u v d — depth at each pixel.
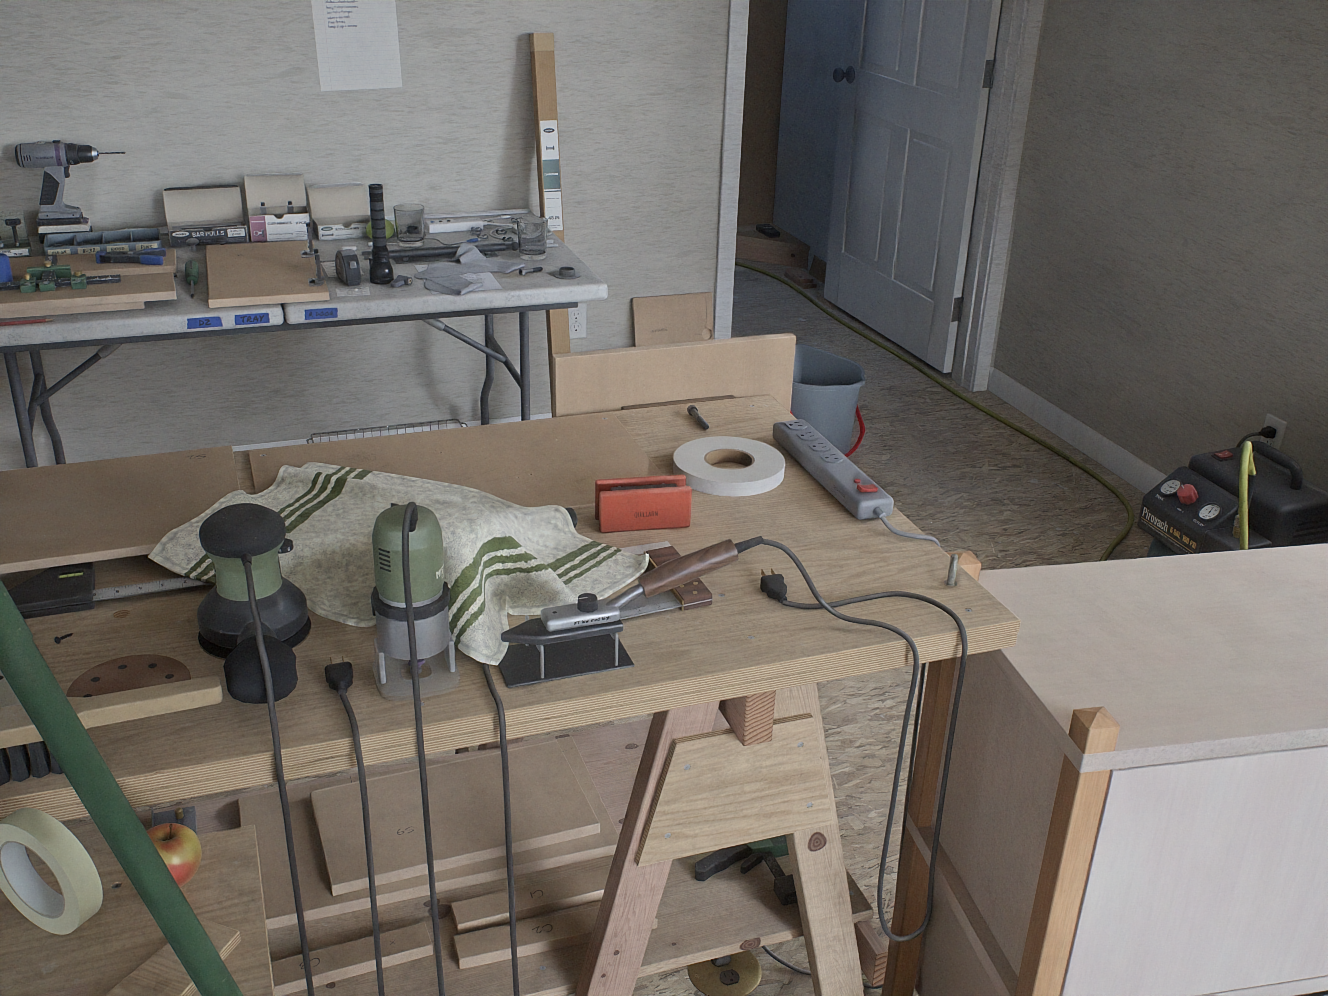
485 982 1.748
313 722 1.355
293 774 1.329
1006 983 1.650
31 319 2.799
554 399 2.119
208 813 2.032
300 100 3.479
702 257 4.071
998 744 1.672
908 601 1.615
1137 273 3.859
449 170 3.692
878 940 1.864
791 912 1.881
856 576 1.667
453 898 1.885
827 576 1.665
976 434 4.291
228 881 1.229
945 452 4.153
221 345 3.686
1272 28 3.274
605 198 3.882
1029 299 4.381
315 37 3.424
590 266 3.958
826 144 5.629
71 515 1.667
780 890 1.886
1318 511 2.970
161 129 3.395
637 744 2.224
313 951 1.762
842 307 5.346
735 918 1.867
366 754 1.349
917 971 2.092
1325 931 1.634
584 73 3.703
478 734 1.385
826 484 1.878
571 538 1.725
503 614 1.544
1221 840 1.520
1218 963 1.619
